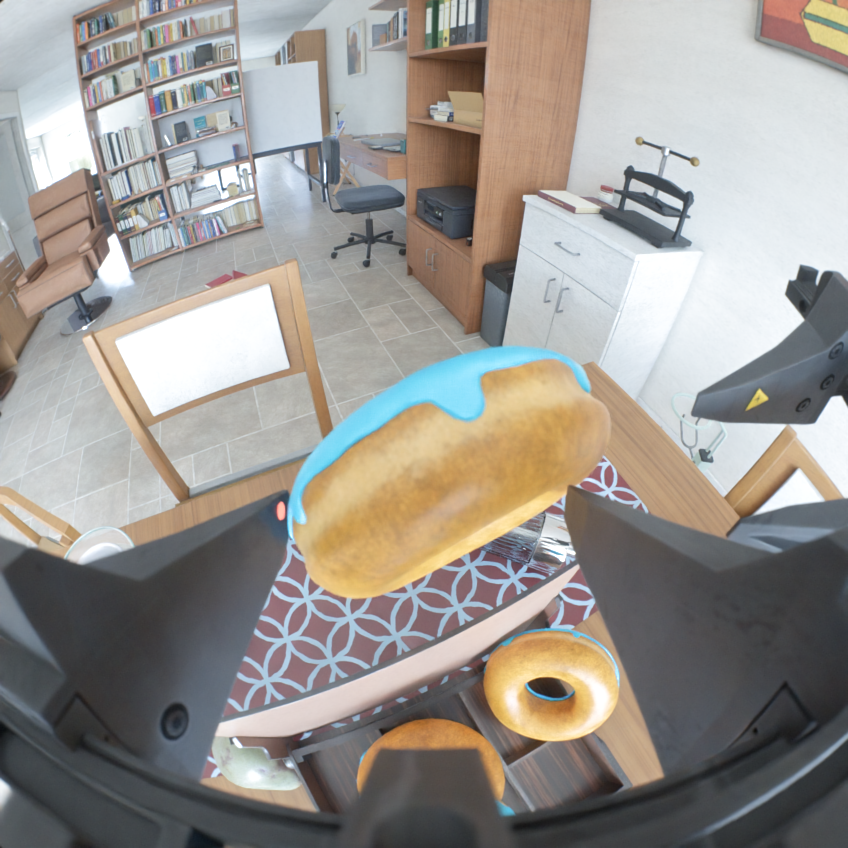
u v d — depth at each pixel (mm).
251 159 2609
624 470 484
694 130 843
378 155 1862
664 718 50
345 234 2912
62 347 1982
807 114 452
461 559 403
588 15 858
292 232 3002
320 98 3924
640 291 1054
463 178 2022
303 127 2895
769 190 717
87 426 1487
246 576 76
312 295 2220
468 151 1896
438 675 241
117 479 1298
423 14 1172
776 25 318
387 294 2219
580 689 195
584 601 367
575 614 358
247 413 1564
